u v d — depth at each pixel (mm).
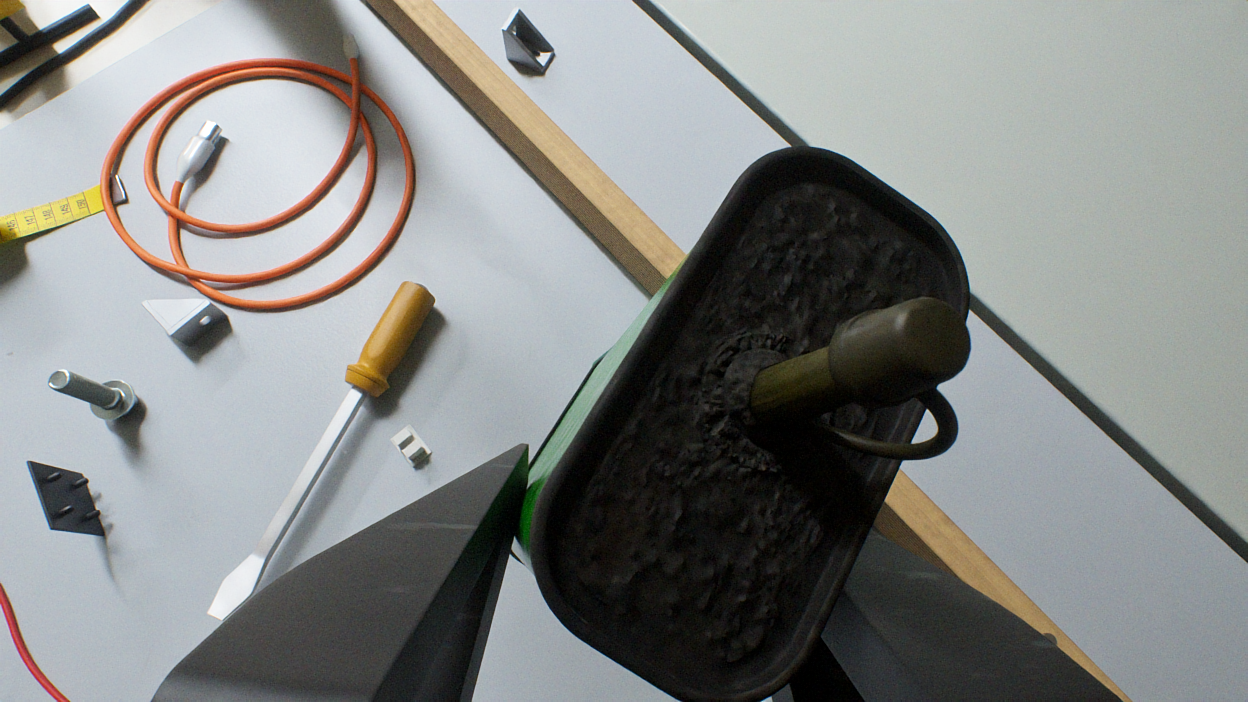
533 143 417
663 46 490
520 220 445
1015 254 451
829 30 500
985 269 446
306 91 468
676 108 475
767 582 80
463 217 444
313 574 81
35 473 348
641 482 79
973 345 430
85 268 424
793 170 92
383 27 487
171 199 431
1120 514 402
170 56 473
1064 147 477
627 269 434
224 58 474
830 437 82
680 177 459
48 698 353
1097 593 388
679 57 488
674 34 508
